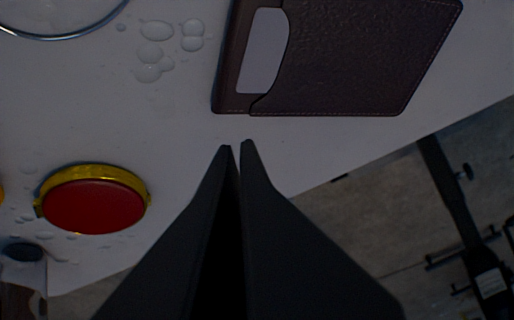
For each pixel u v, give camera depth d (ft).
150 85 0.797
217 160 0.394
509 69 0.965
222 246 0.325
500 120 5.709
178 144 0.937
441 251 9.071
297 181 1.138
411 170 6.193
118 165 0.948
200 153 0.975
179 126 0.896
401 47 0.800
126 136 0.885
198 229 0.306
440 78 0.944
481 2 0.793
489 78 0.977
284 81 0.810
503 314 3.247
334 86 0.846
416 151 5.842
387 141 1.085
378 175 6.102
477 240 3.644
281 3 0.682
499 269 3.432
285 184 1.137
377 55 0.804
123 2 0.647
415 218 7.461
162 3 0.673
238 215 0.391
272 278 0.246
